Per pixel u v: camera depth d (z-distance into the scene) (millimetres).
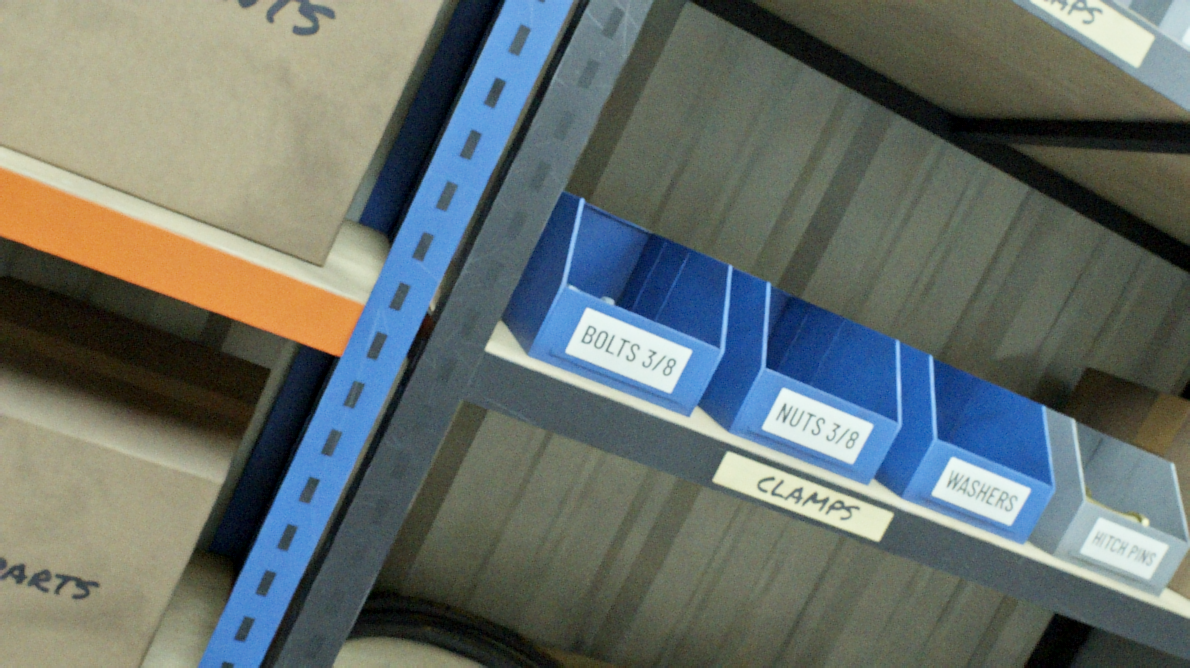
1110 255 1304
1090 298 1313
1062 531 858
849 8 965
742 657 1315
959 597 1387
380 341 632
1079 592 838
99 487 658
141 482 663
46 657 677
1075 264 1294
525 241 640
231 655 660
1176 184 1066
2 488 645
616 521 1217
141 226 583
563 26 1054
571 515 1203
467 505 1162
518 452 1162
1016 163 1227
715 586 1277
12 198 562
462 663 1092
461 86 1004
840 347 903
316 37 637
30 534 655
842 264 1208
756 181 1153
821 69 1132
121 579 675
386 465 654
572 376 691
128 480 661
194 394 814
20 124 603
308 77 642
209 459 701
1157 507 936
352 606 673
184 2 611
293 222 663
